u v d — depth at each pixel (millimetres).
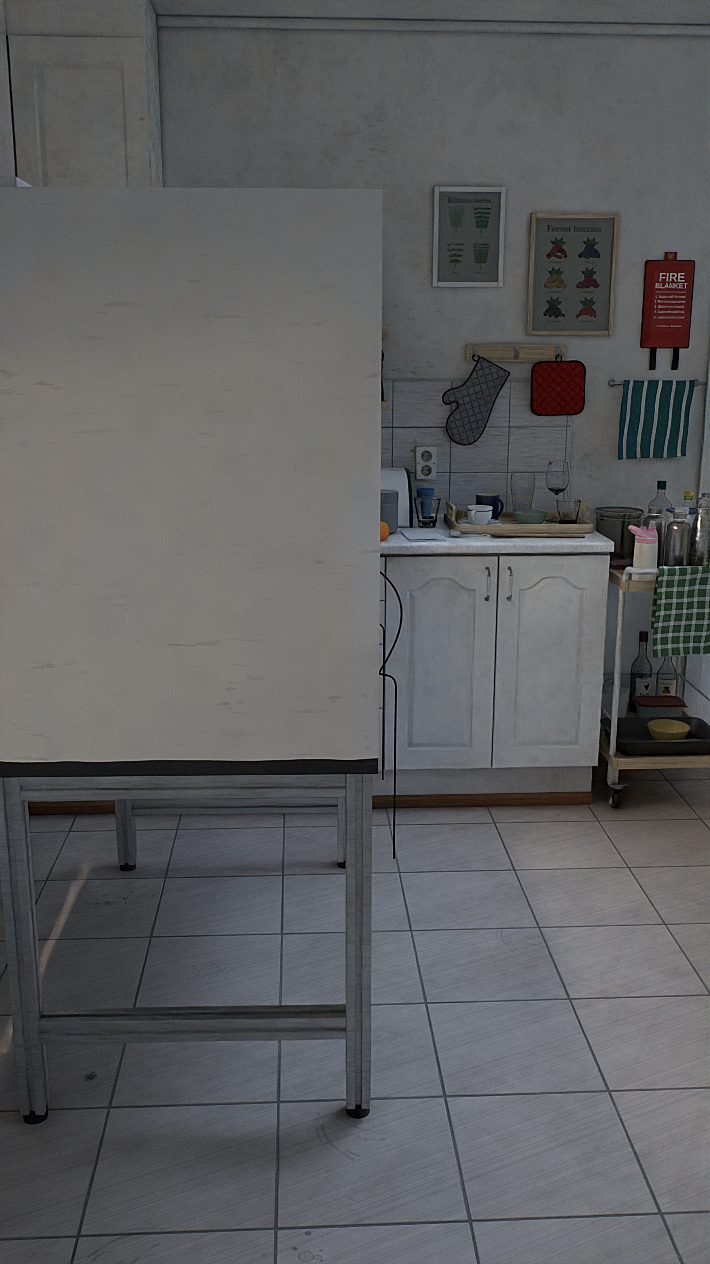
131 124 3351
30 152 3354
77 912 3021
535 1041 2459
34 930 2124
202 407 1851
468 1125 2193
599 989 2661
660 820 3623
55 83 3312
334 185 3739
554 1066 2373
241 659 1955
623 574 3469
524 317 3877
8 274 1791
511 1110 2236
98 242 1784
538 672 3563
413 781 3706
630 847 3424
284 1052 2420
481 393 3885
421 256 3809
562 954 2815
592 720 3613
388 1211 1972
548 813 3675
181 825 3576
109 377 1836
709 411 3978
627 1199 2001
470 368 3909
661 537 3611
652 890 3151
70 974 2720
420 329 3868
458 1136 2162
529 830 3544
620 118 3736
